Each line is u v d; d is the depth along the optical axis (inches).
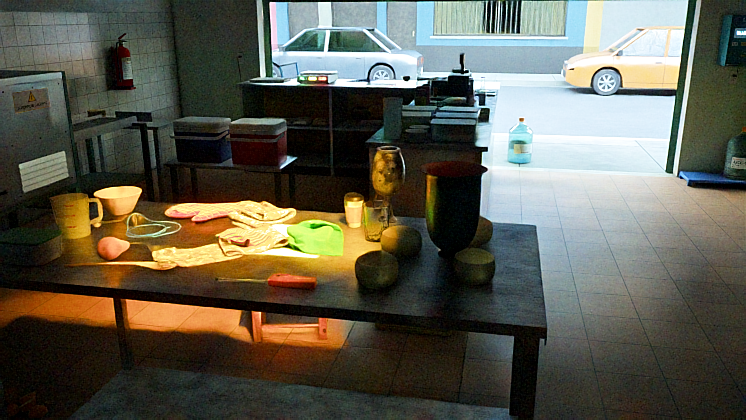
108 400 93.51
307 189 236.74
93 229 82.48
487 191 196.84
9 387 104.48
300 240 75.28
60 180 158.17
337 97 253.18
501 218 202.64
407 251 72.02
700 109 244.66
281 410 91.08
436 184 68.78
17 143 143.50
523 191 233.61
